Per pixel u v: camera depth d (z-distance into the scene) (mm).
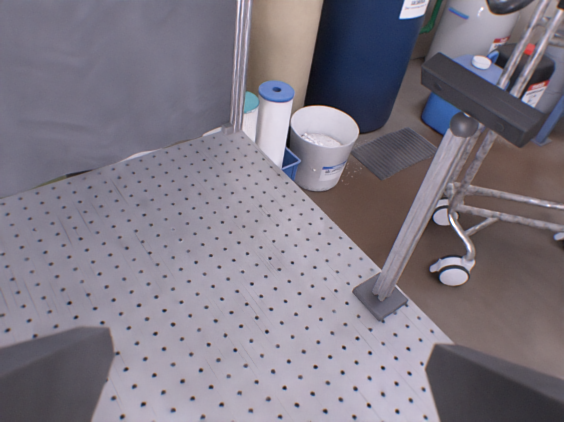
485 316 1559
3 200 731
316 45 2041
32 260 660
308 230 769
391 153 2127
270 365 594
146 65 740
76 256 674
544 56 2336
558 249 1833
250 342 625
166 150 866
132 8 669
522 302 1621
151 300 639
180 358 586
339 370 602
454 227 1546
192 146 884
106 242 699
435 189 515
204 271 684
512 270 1722
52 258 666
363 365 611
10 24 592
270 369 591
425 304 1562
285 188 835
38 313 604
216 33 788
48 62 649
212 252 711
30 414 70
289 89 1451
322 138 1933
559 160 2278
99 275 664
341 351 621
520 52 1253
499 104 420
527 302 1624
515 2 959
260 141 1531
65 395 83
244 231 750
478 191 1602
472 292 1624
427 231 1810
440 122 2261
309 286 689
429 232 1807
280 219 779
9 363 68
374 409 572
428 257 1714
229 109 916
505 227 1884
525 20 2736
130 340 594
